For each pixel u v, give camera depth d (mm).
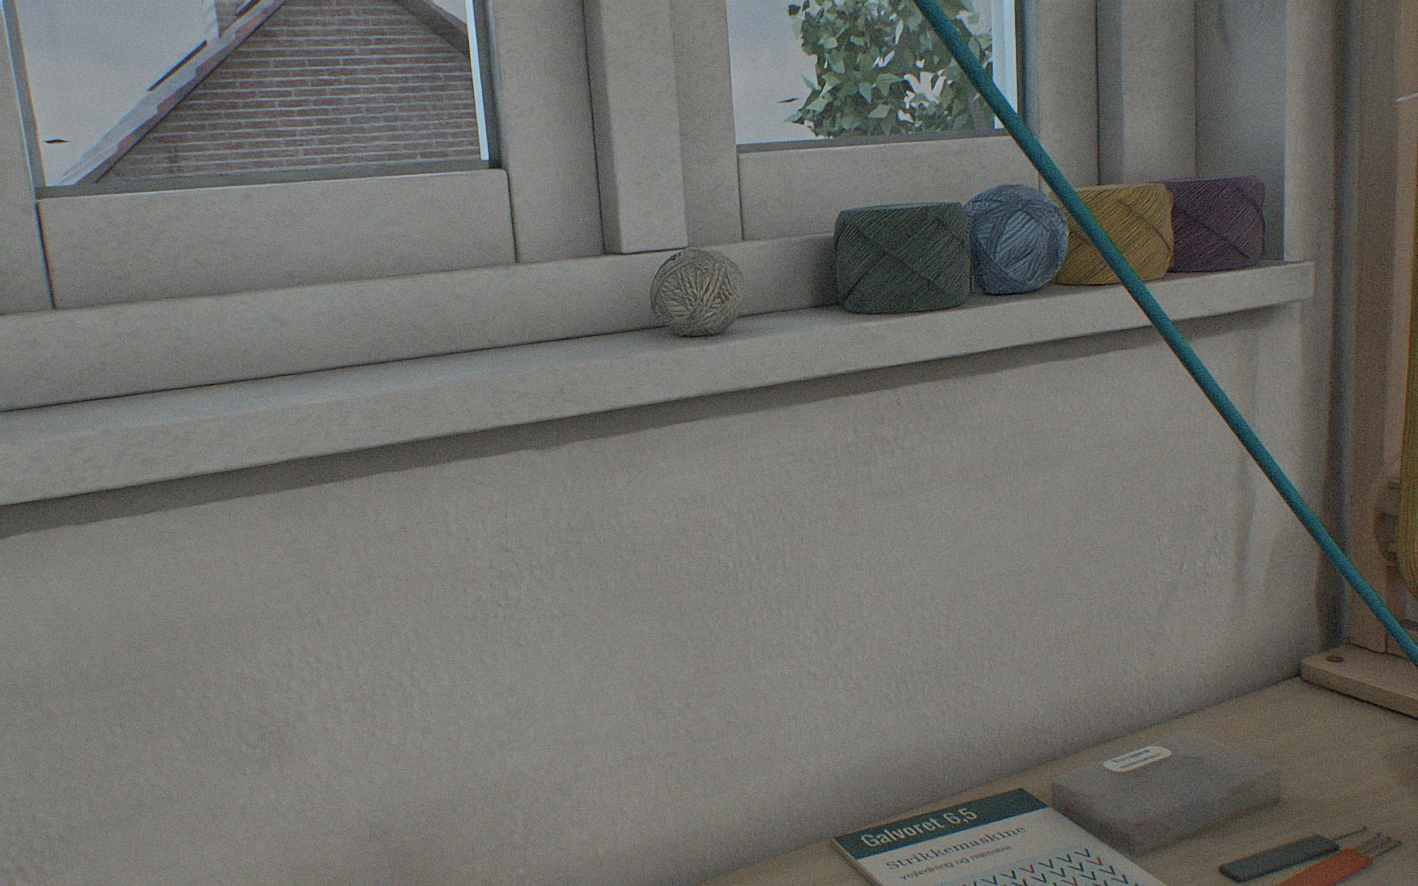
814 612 881
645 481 808
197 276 782
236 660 708
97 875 689
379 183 824
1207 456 1039
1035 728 991
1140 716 1043
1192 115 1097
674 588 828
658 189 879
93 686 676
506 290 839
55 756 672
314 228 809
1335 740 982
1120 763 916
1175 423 1017
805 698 887
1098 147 1096
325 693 733
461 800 780
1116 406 985
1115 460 992
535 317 850
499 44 848
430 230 843
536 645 789
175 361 752
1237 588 1076
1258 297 998
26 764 666
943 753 952
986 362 921
